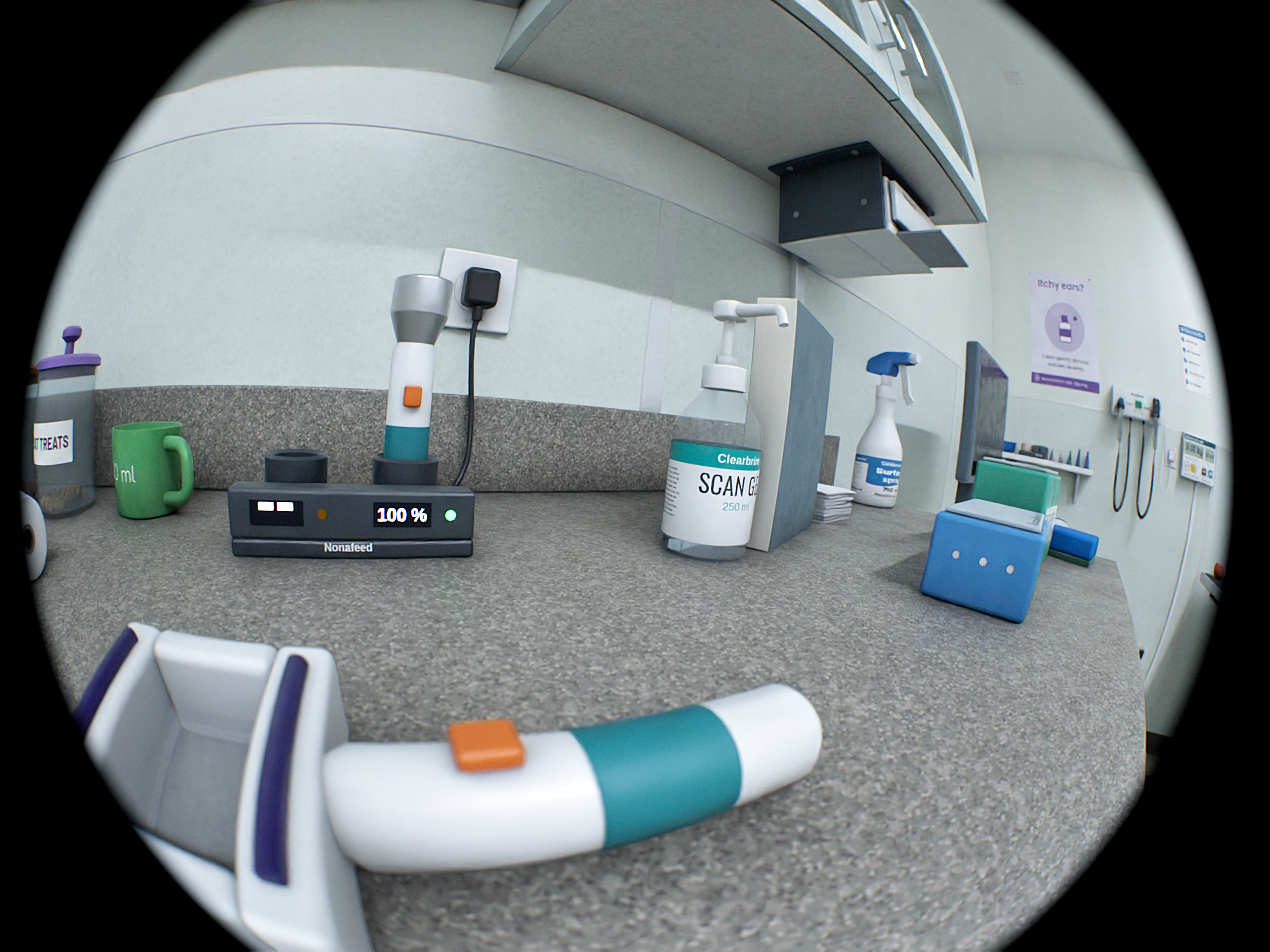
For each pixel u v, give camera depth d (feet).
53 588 0.224
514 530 1.203
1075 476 4.068
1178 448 2.353
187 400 0.978
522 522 1.291
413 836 0.204
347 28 0.898
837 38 0.907
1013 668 0.560
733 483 1.083
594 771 0.275
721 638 0.713
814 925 0.196
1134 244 2.437
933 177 1.602
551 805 0.249
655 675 0.588
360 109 1.108
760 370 1.221
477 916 0.200
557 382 1.768
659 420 1.982
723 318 1.124
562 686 0.538
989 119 3.502
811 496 1.555
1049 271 4.075
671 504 1.148
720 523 1.092
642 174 1.793
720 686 0.570
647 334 1.947
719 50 1.150
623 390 1.933
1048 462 4.098
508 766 0.252
